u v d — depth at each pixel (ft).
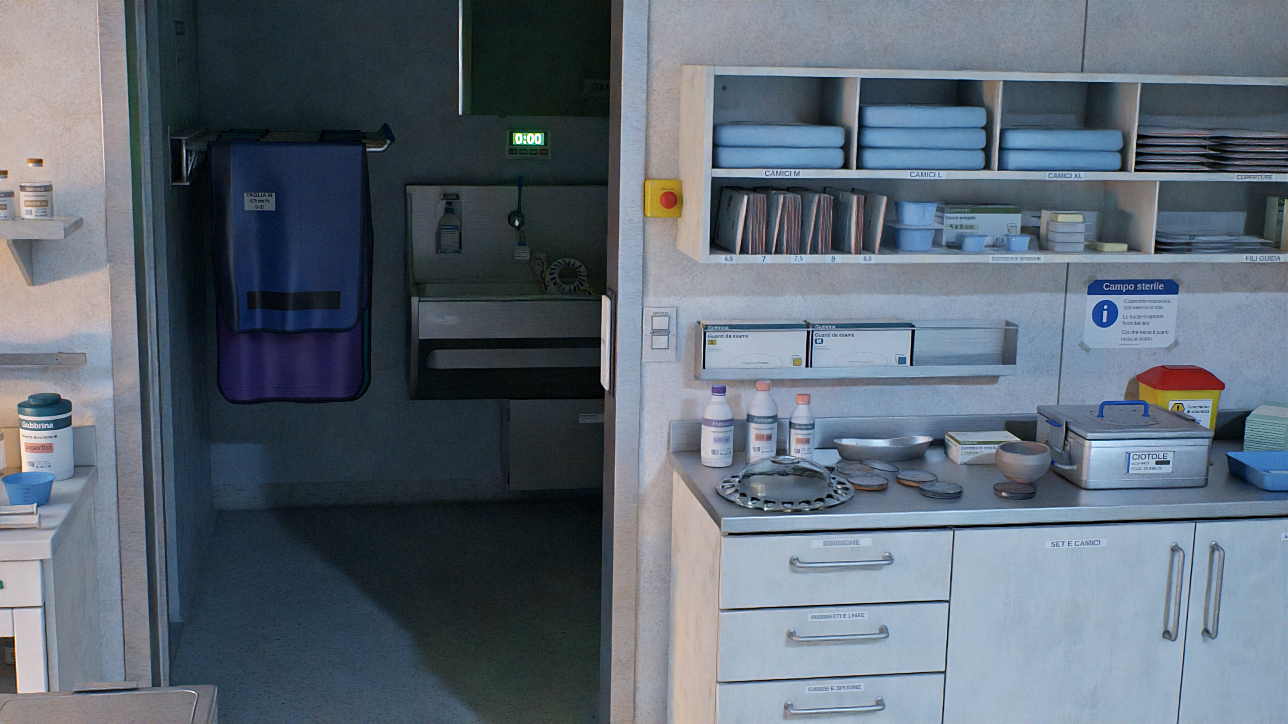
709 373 12.191
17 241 10.917
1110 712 11.606
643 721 12.937
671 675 12.640
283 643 16.423
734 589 10.913
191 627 16.817
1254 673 11.753
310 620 17.095
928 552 11.111
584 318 19.626
